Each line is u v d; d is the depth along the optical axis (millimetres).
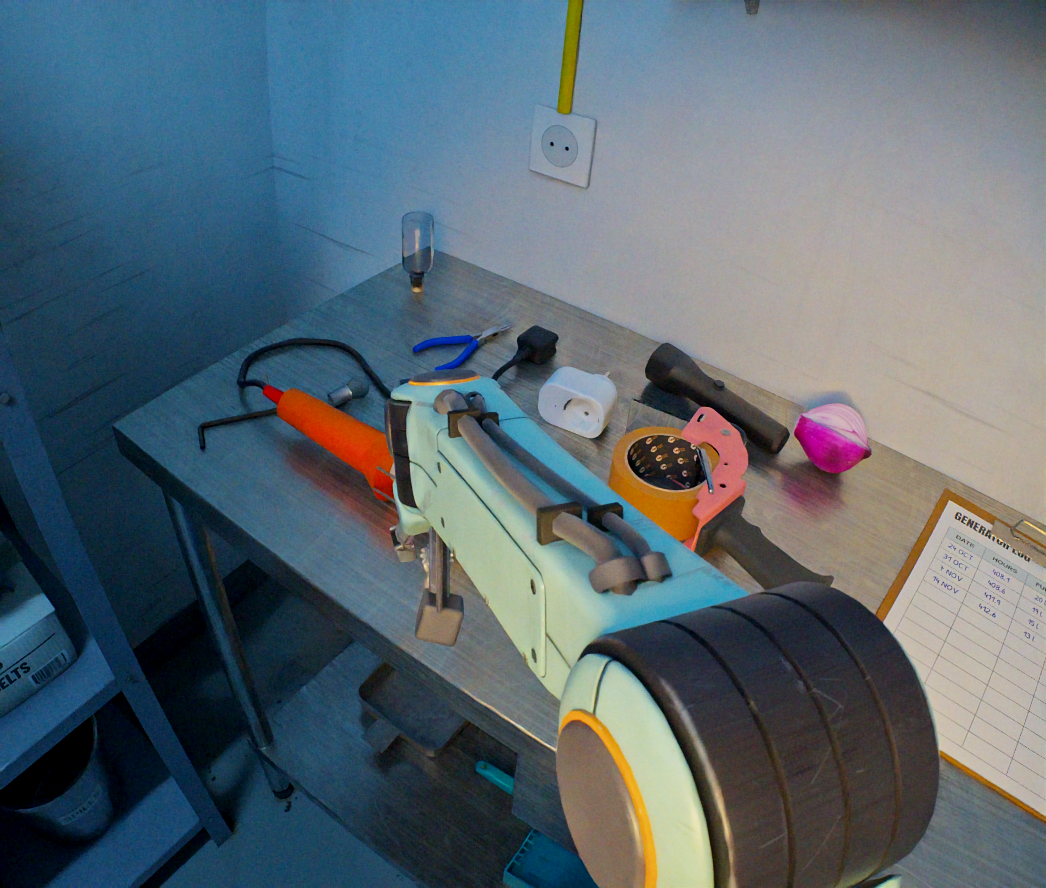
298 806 1284
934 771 129
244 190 1176
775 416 850
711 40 718
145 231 1050
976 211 651
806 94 693
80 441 1101
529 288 1016
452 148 980
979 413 747
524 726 542
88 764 973
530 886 993
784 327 840
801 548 698
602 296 965
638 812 124
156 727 944
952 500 762
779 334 848
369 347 883
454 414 273
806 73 682
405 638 591
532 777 585
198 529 844
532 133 888
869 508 747
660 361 840
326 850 1228
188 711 1398
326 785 1127
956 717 557
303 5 992
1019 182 613
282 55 1066
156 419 758
